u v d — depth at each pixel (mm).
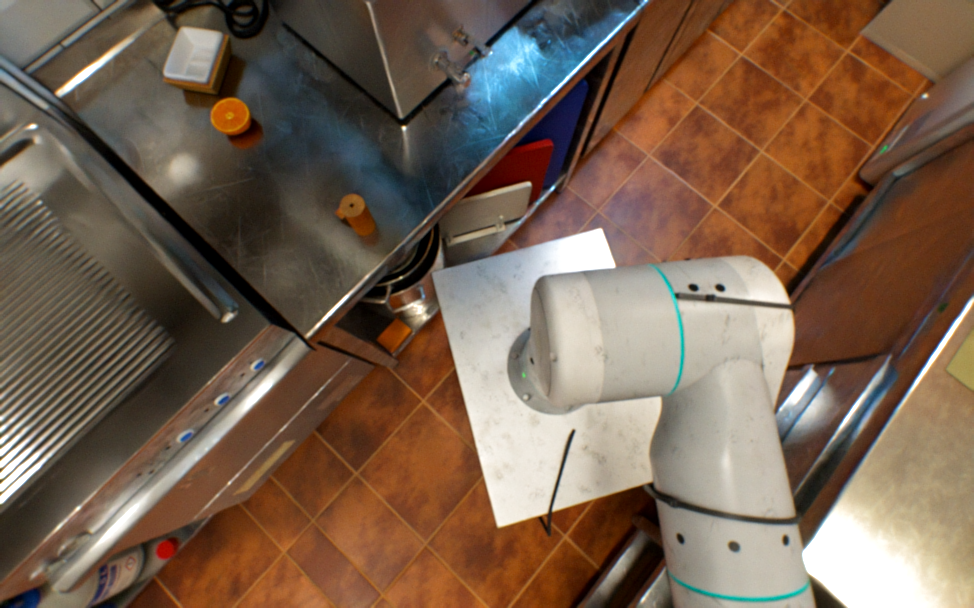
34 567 722
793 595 323
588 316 348
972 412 727
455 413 1591
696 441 352
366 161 870
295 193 853
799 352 1217
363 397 1600
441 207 854
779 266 1729
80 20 856
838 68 1933
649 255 1732
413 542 1496
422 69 815
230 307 774
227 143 875
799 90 1905
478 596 1463
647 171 1812
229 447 1021
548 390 377
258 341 783
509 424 739
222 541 1490
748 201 1788
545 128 1215
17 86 813
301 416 1289
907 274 1065
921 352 773
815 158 1834
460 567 1481
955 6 1700
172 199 847
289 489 1528
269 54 922
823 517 691
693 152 1834
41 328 764
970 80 1512
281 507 1515
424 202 852
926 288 967
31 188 824
